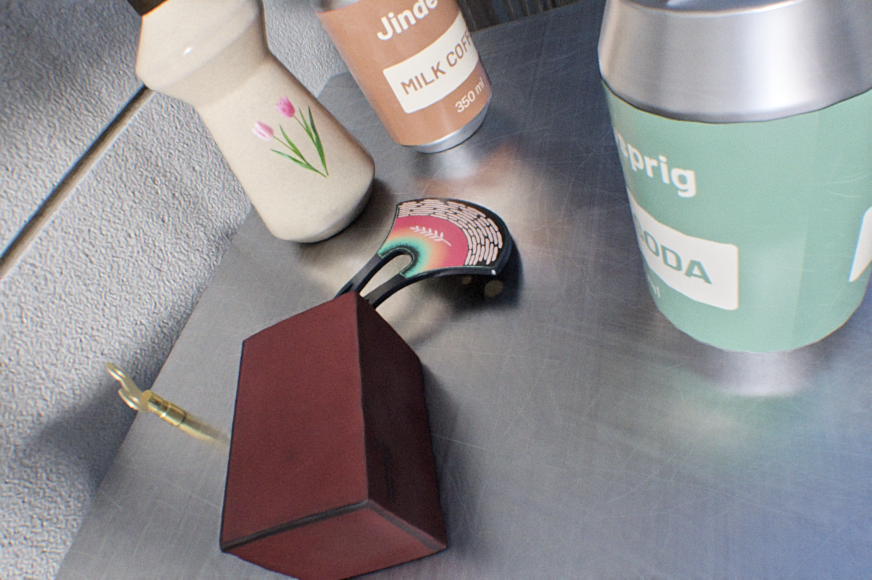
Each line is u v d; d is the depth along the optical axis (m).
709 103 0.093
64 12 0.276
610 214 0.220
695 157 0.104
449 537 0.169
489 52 0.349
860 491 0.127
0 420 0.243
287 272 0.297
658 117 0.103
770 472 0.140
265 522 0.141
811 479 0.134
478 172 0.276
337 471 0.141
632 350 0.180
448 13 0.249
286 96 0.251
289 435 0.155
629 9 0.098
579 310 0.199
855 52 0.081
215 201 0.369
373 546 0.156
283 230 0.288
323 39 0.481
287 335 0.183
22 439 0.252
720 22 0.085
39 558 0.253
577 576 0.146
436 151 0.301
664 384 0.168
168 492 0.236
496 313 0.216
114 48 0.303
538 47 0.326
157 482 0.243
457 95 0.270
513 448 0.178
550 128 0.272
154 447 0.259
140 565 0.217
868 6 0.078
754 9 0.081
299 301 0.277
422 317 0.232
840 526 0.125
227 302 0.306
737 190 0.105
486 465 0.179
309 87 0.462
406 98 0.266
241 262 0.326
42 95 0.266
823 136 0.090
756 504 0.137
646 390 0.170
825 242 0.111
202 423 0.254
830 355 0.150
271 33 0.422
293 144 0.257
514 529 0.162
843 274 0.122
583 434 0.170
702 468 0.148
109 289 0.298
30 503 0.252
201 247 0.357
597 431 0.169
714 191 0.108
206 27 0.210
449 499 0.177
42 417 0.261
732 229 0.114
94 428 0.286
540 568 0.152
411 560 0.170
